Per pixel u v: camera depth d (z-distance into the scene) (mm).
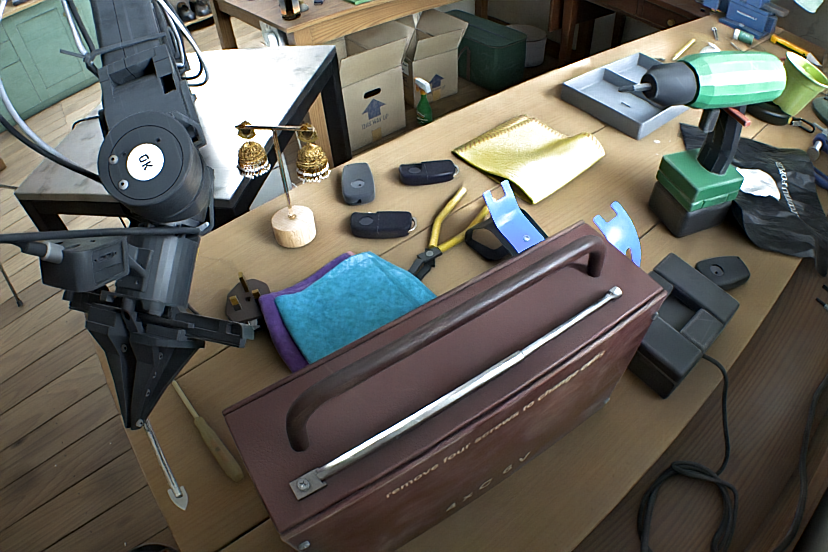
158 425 415
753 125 706
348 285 491
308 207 595
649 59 798
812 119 733
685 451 413
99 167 266
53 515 1153
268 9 1530
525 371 260
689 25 1001
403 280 497
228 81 819
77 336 1570
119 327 330
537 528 350
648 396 415
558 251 261
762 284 489
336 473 224
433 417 241
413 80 2263
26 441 1301
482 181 612
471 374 260
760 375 455
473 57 2397
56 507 1169
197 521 359
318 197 606
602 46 2440
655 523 374
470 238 543
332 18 1456
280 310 457
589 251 266
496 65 2336
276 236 545
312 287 492
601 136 673
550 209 575
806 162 600
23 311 1657
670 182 516
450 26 2292
